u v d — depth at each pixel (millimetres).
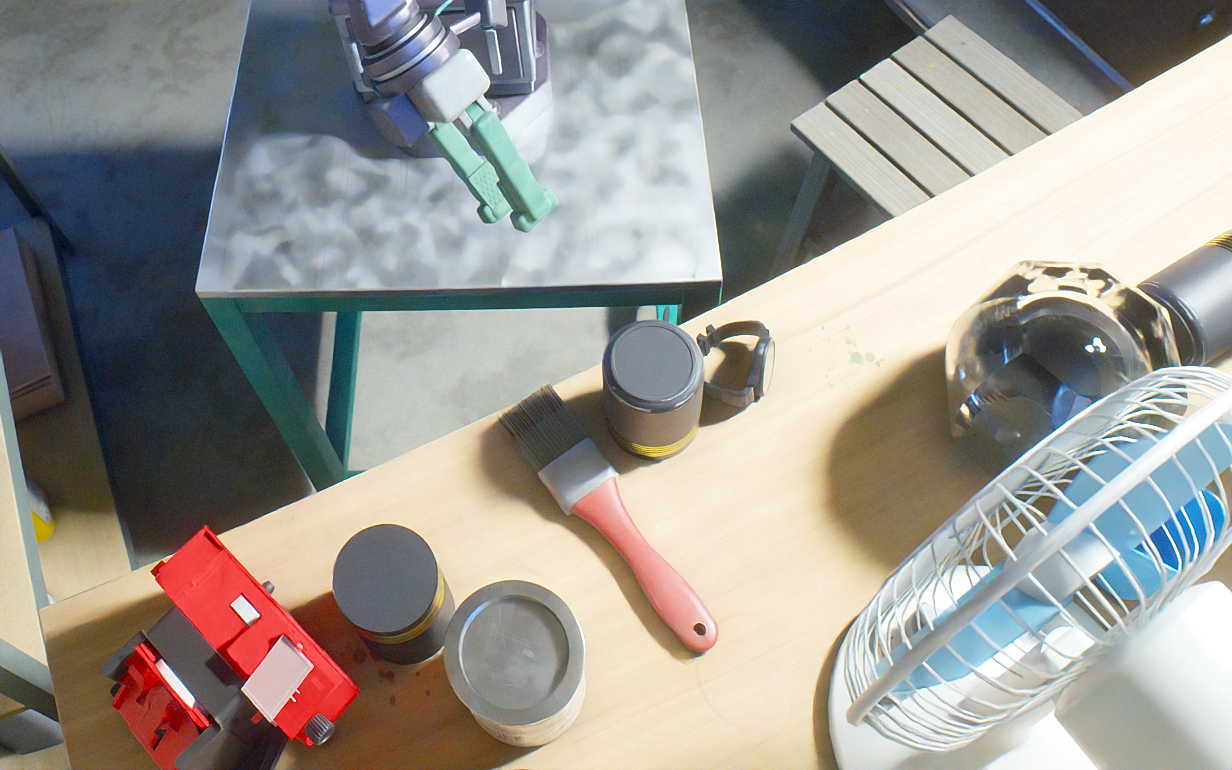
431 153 1265
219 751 733
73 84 2528
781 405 873
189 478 1851
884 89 1540
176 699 744
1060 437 502
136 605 877
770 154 2022
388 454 1808
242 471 1841
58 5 2716
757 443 858
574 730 751
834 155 1490
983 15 1760
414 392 1871
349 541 781
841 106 1539
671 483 853
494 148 781
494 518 866
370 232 1224
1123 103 975
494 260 1168
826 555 790
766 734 720
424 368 1896
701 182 1174
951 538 569
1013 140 1440
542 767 739
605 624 795
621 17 1348
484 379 1859
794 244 1720
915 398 850
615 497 841
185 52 2519
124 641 860
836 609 763
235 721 735
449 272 1170
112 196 2290
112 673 759
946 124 1480
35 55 2617
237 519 1787
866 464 827
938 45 1570
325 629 836
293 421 1459
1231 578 704
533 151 1248
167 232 2201
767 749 714
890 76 1552
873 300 913
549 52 1313
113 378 2009
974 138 1456
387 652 775
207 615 772
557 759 741
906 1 1808
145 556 1775
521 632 718
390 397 1874
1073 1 1745
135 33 2594
